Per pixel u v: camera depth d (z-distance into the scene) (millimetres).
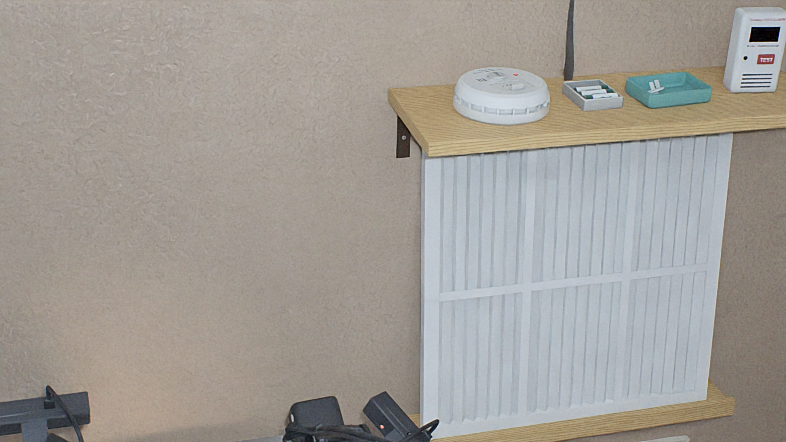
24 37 1470
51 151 1546
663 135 1546
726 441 2122
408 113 1547
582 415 1895
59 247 1611
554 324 1839
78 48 1494
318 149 1646
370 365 1838
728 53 1647
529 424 1874
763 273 1964
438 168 1682
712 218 1833
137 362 1726
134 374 1733
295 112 1611
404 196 1716
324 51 1582
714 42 1736
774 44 1618
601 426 1889
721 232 1847
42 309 1646
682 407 1917
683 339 1907
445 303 1773
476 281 1766
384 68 1616
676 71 1726
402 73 1627
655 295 1861
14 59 1479
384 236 1738
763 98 1635
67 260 1622
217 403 1795
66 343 1681
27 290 1627
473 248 1751
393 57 1612
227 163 1619
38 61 1488
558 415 1883
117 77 1524
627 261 1819
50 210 1583
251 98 1585
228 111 1585
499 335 1809
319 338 1790
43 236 1597
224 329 1739
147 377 1742
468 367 1823
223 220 1657
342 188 1684
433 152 1467
